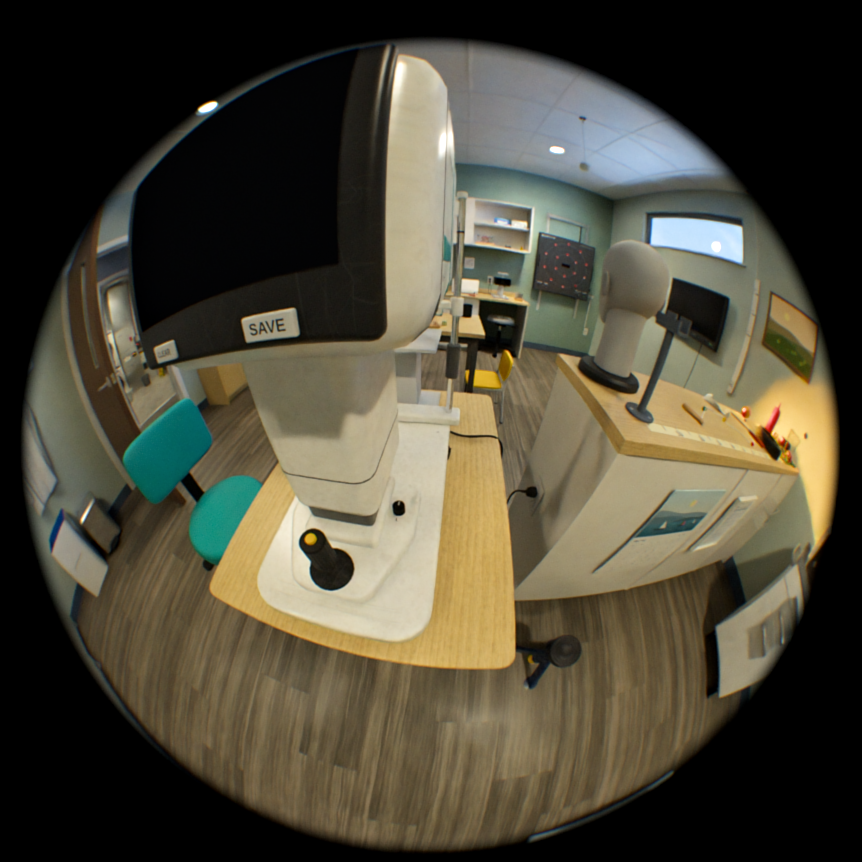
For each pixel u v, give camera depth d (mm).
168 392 2577
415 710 577
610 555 581
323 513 303
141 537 869
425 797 226
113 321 1685
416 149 51
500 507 448
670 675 437
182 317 80
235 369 2133
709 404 514
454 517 432
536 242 2487
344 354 121
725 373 943
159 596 652
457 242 338
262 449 1635
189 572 840
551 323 3220
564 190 1843
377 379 231
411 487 390
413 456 489
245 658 614
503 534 405
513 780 269
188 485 682
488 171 1879
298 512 341
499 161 1634
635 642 665
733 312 690
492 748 424
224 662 558
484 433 617
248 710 418
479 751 419
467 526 418
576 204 1945
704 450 310
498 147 1278
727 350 873
